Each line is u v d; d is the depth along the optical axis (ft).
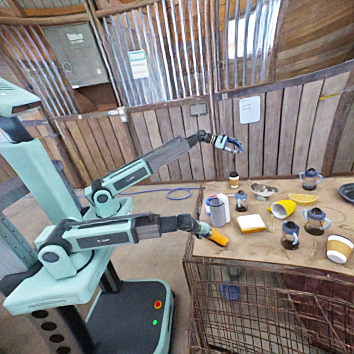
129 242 2.706
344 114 7.651
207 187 5.156
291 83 7.406
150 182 11.064
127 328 4.429
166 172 10.543
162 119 9.142
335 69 7.110
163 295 4.824
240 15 16.046
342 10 15.637
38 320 3.506
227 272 5.820
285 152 8.639
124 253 7.286
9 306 2.782
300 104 7.699
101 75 8.728
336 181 4.503
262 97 7.779
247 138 8.642
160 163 3.895
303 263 3.054
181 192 9.955
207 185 5.236
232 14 16.176
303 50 16.514
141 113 9.210
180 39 17.456
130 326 4.444
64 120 10.160
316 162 8.624
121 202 4.113
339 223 3.572
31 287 2.814
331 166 8.793
